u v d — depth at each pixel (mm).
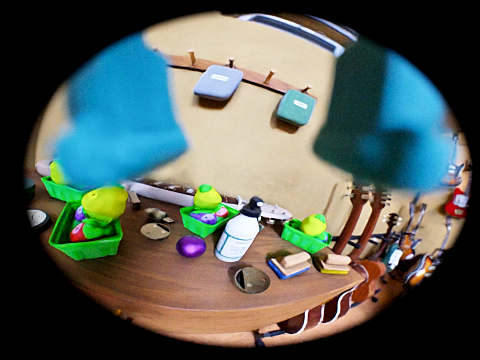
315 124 474
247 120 427
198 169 443
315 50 364
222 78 306
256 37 308
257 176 488
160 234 155
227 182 474
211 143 427
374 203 492
